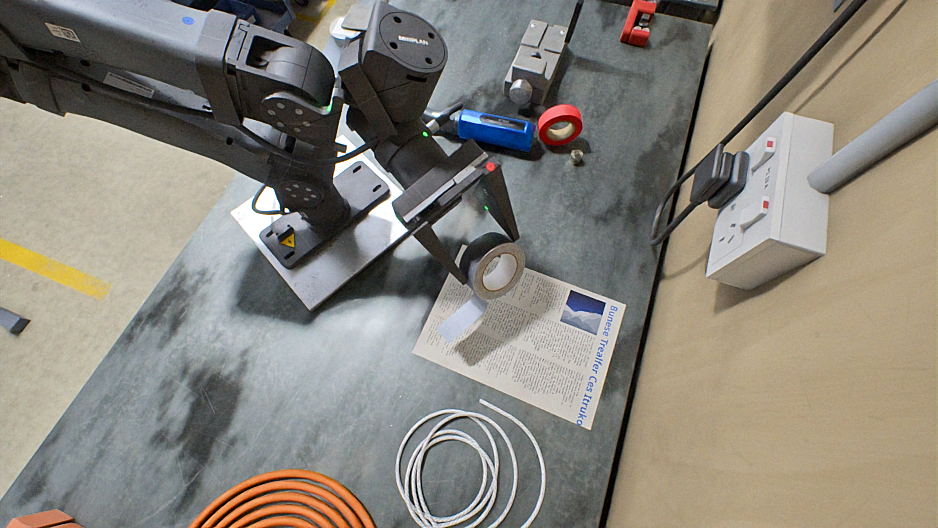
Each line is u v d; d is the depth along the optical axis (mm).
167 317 519
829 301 234
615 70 660
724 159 322
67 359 1418
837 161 249
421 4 735
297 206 469
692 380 360
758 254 275
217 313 519
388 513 428
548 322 501
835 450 197
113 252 1575
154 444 461
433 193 353
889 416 177
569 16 712
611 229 549
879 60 265
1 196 1692
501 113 632
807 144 282
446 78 664
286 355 496
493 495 425
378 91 312
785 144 283
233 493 433
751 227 283
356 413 467
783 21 441
